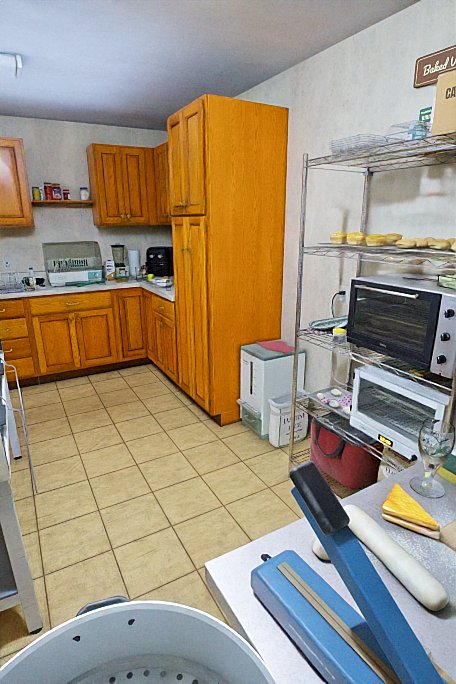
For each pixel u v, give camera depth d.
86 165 3.881
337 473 2.050
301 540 0.749
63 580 1.668
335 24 1.880
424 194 1.800
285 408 2.566
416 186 1.829
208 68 2.441
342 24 1.880
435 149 1.527
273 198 2.632
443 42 1.609
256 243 2.660
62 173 3.795
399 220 1.938
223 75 2.563
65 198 3.725
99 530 1.947
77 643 0.379
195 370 2.977
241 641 0.355
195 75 2.560
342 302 2.363
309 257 2.565
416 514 0.773
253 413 2.701
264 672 0.331
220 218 2.478
